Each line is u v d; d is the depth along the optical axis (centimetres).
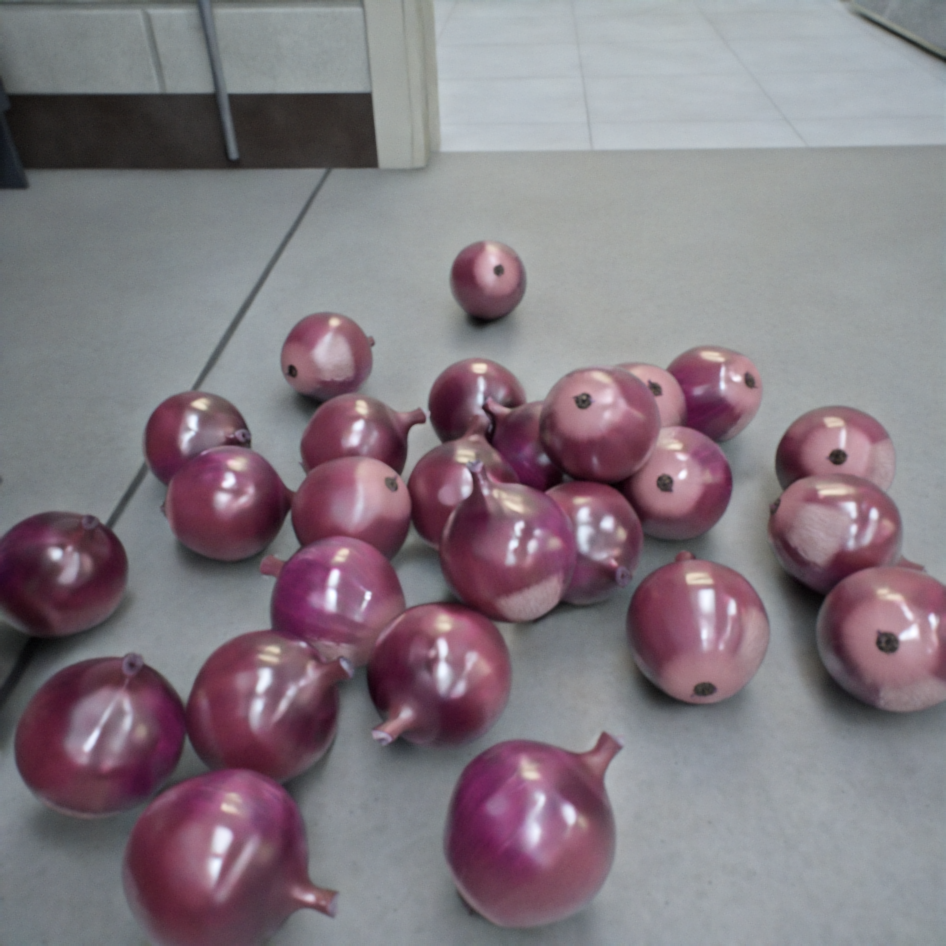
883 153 121.8
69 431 70.7
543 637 51.4
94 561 49.3
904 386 72.8
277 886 34.5
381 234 103.1
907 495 61.2
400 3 110.4
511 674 43.9
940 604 43.1
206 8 110.6
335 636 45.5
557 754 37.1
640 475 54.4
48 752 38.4
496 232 102.7
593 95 152.1
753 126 134.2
